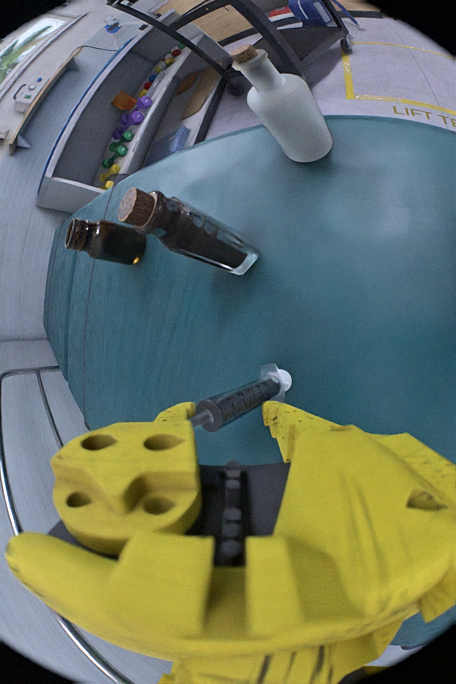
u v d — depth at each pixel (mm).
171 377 213
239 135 147
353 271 107
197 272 185
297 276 129
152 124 1061
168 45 501
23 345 964
